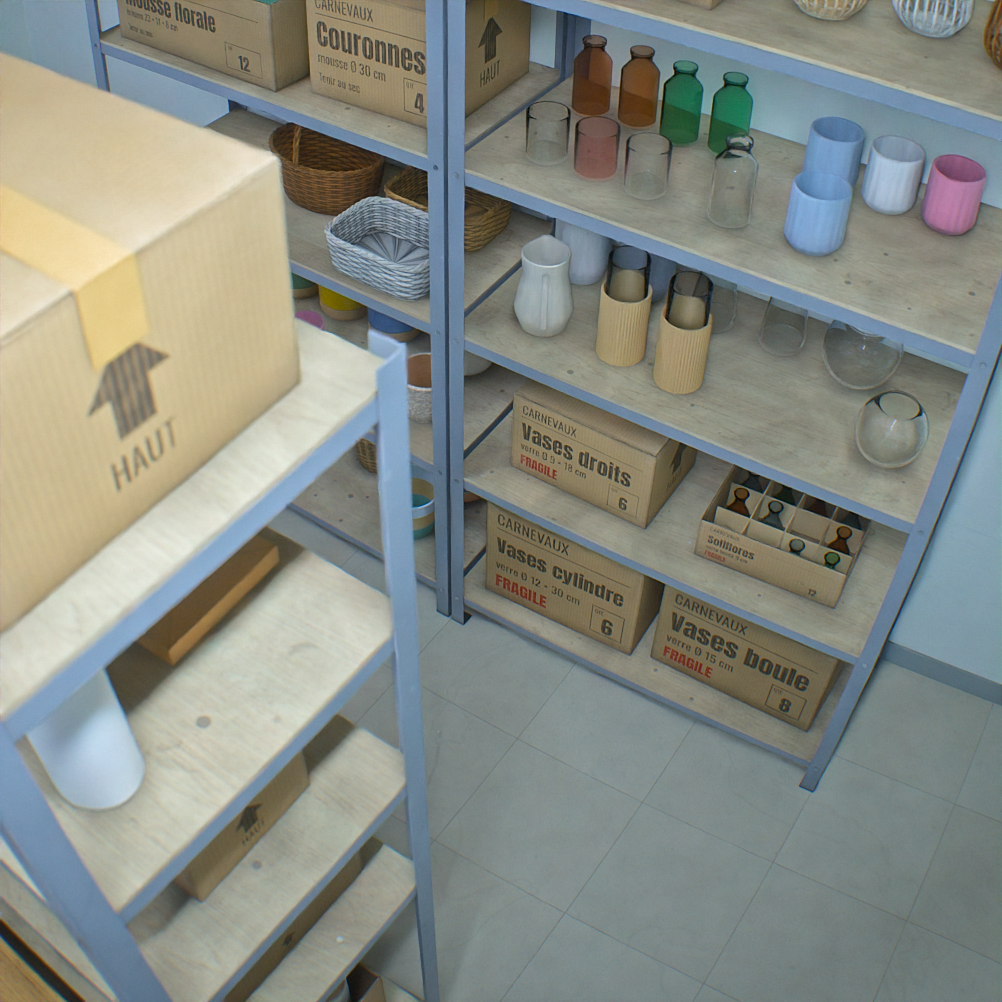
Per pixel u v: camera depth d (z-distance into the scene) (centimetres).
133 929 99.8
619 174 202.6
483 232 246.0
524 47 231.9
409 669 108.0
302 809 114.8
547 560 249.9
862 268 178.7
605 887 209.7
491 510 252.4
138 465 71.9
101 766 80.1
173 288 70.3
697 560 224.3
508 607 263.6
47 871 66.2
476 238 245.6
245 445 80.4
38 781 85.0
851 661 203.3
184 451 75.9
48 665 62.7
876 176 189.9
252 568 105.2
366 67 216.7
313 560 109.5
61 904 68.5
